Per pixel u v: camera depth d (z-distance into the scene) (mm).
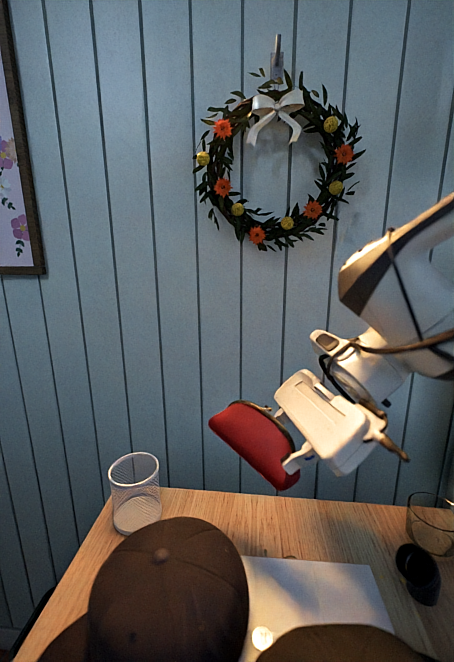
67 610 402
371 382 400
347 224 642
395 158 605
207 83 609
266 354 730
